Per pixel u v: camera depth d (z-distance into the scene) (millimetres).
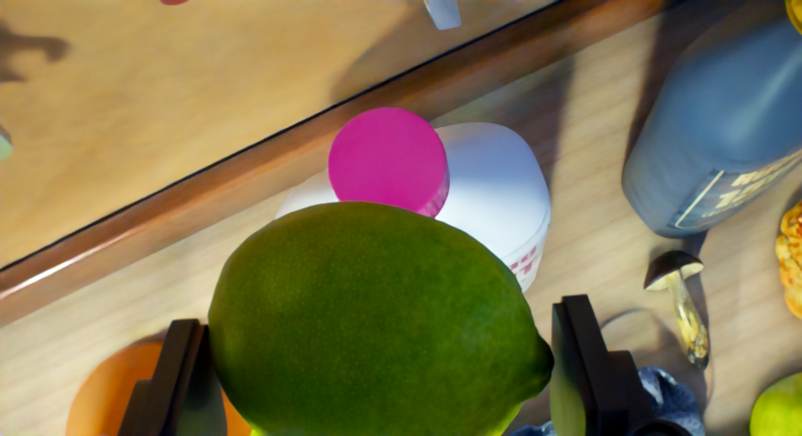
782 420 474
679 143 396
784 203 527
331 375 166
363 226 177
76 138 390
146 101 388
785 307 514
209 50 372
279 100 447
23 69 323
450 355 167
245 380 176
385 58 456
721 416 505
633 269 529
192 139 444
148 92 382
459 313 169
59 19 306
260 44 387
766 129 358
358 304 167
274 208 560
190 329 187
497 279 178
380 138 308
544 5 480
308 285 171
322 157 534
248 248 185
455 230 185
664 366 515
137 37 339
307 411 169
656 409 502
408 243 174
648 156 448
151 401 167
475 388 170
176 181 522
